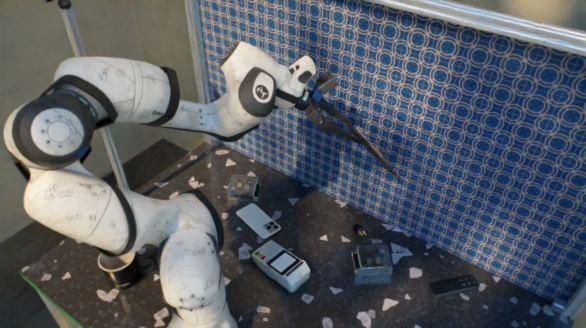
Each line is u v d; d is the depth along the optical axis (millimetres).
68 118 636
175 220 835
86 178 723
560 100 895
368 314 1141
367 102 1176
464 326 1120
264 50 1290
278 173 1549
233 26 1310
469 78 980
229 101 917
